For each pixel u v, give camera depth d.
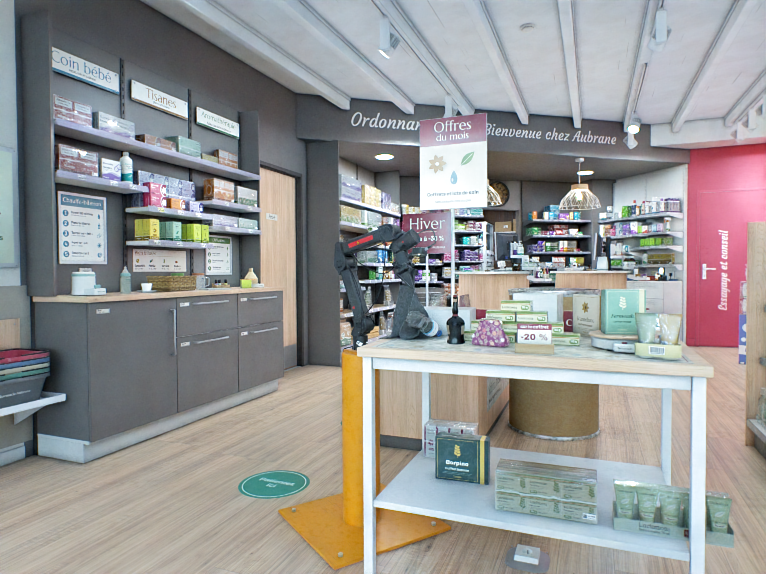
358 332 2.103
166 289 3.467
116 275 3.445
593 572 1.785
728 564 1.829
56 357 2.878
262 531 2.080
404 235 1.995
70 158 2.929
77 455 2.838
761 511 2.229
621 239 8.086
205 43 4.268
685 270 7.060
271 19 3.939
